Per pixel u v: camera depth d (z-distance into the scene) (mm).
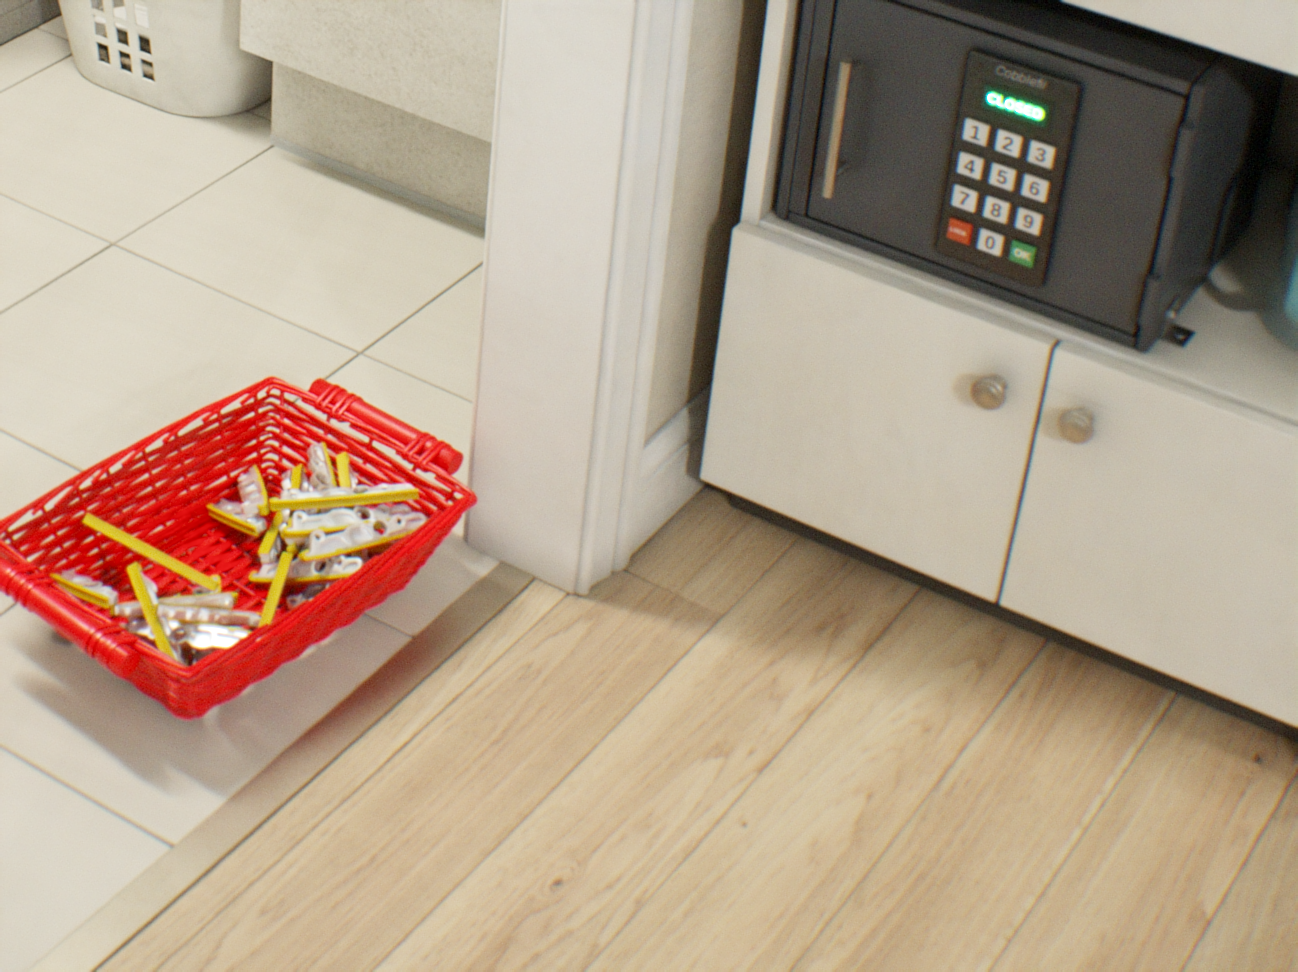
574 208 2128
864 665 2209
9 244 2790
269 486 2391
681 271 2263
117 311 2681
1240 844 2006
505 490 2292
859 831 2022
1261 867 1982
